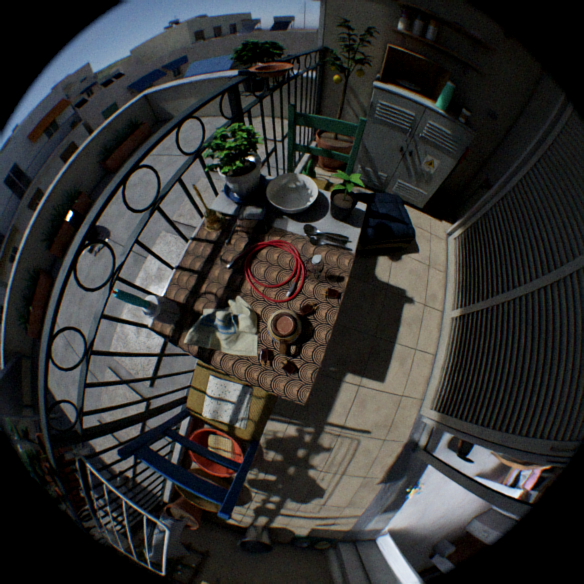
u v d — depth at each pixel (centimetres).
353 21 49.4
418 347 117.8
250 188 60.1
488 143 88.0
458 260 127.6
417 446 92.4
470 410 63.1
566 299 26.8
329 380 112.2
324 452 96.4
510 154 70.3
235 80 43.5
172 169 169.9
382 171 133.8
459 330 101.4
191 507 62.9
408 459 90.4
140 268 133.8
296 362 49.2
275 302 54.1
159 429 45.7
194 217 144.7
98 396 96.8
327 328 52.0
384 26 45.6
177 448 86.9
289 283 55.8
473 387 68.7
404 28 37.9
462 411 70.2
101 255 138.0
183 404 88.0
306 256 58.4
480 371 69.9
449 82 51.0
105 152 151.3
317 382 111.8
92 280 129.7
